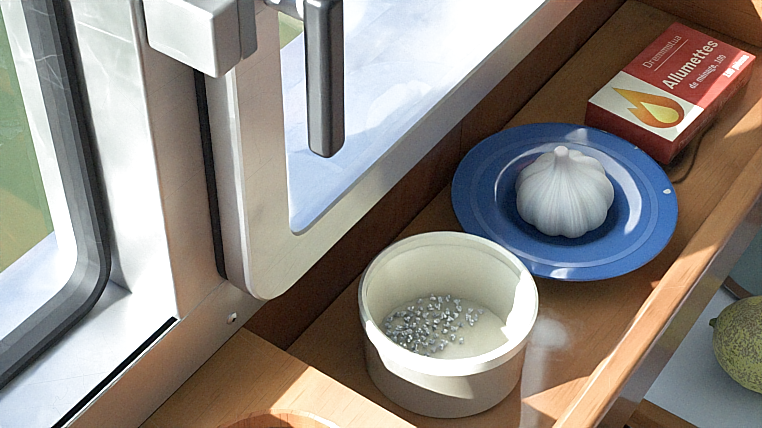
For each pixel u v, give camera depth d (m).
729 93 0.806
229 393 0.585
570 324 0.682
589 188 0.703
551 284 0.703
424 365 0.603
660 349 0.683
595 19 0.860
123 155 0.500
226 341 0.610
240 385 0.588
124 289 0.568
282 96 0.510
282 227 0.557
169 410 0.578
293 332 0.669
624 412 0.673
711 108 0.789
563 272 0.686
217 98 0.489
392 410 0.640
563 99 0.817
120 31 0.450
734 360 0.899
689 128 0.773
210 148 0.512
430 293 0.687
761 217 0.782
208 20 0.423
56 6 0.457
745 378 0.901
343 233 0.612
